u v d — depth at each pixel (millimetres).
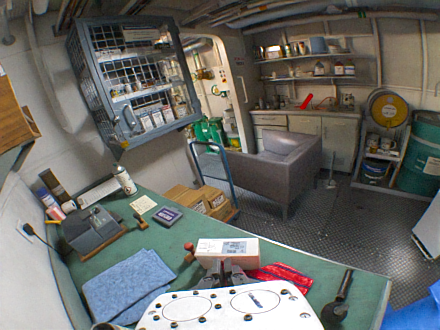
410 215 1122
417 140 1102
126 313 313
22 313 144
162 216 648
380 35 1057
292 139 1654
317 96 2048
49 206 752
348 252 1090
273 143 1837
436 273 585
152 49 836
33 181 774
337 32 1338
